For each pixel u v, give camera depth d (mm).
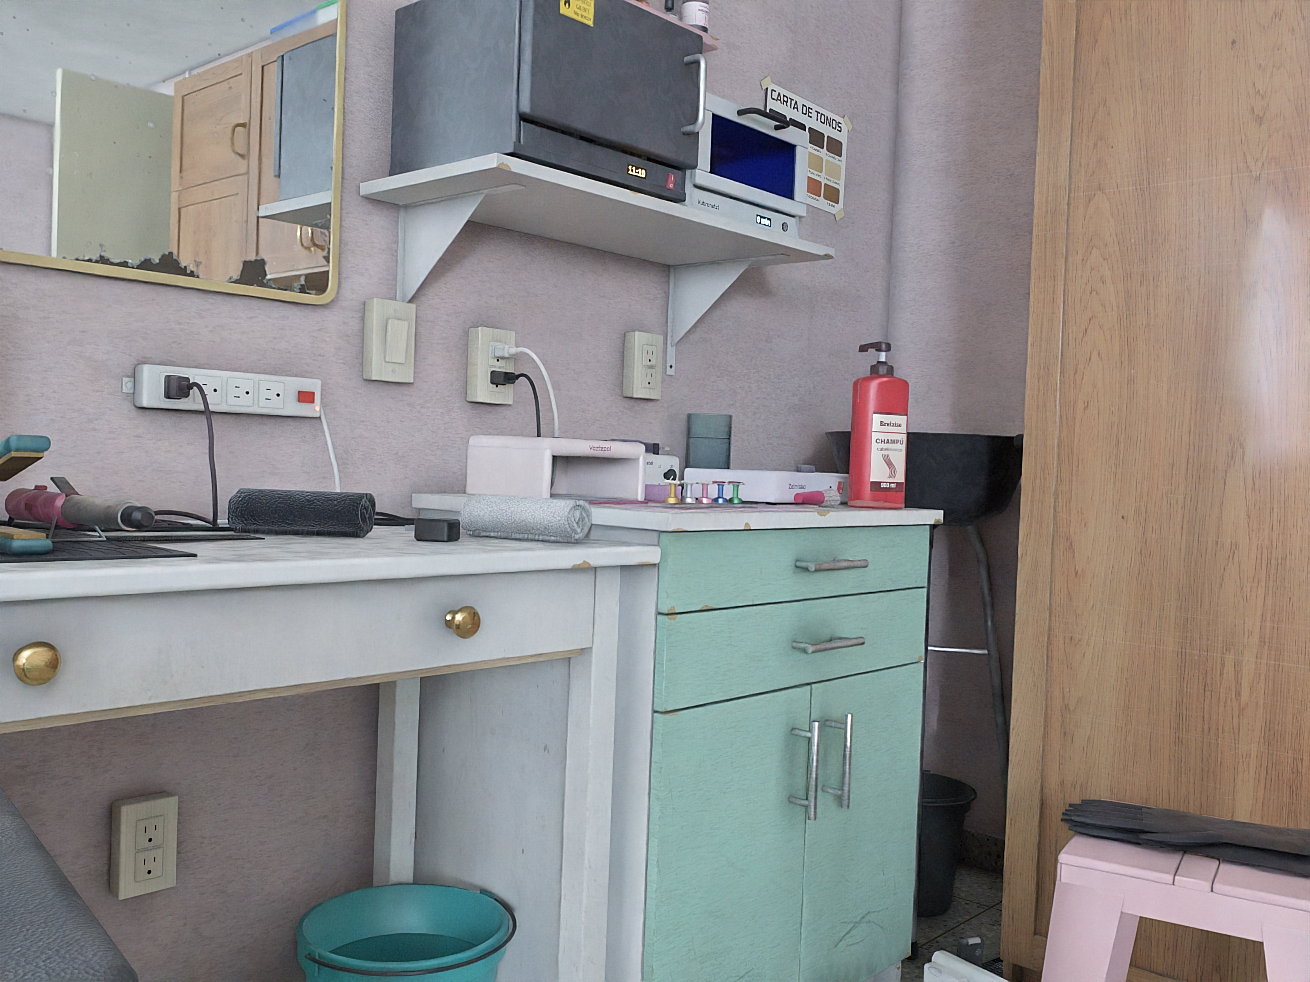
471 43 1560
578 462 1831
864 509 1803
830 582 1704
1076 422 1856
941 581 2649
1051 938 1291
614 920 1494
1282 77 1662
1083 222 1851
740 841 1572
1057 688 1872
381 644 1177
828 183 2537
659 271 2155
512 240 1893
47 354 1378
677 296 2174
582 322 2016
